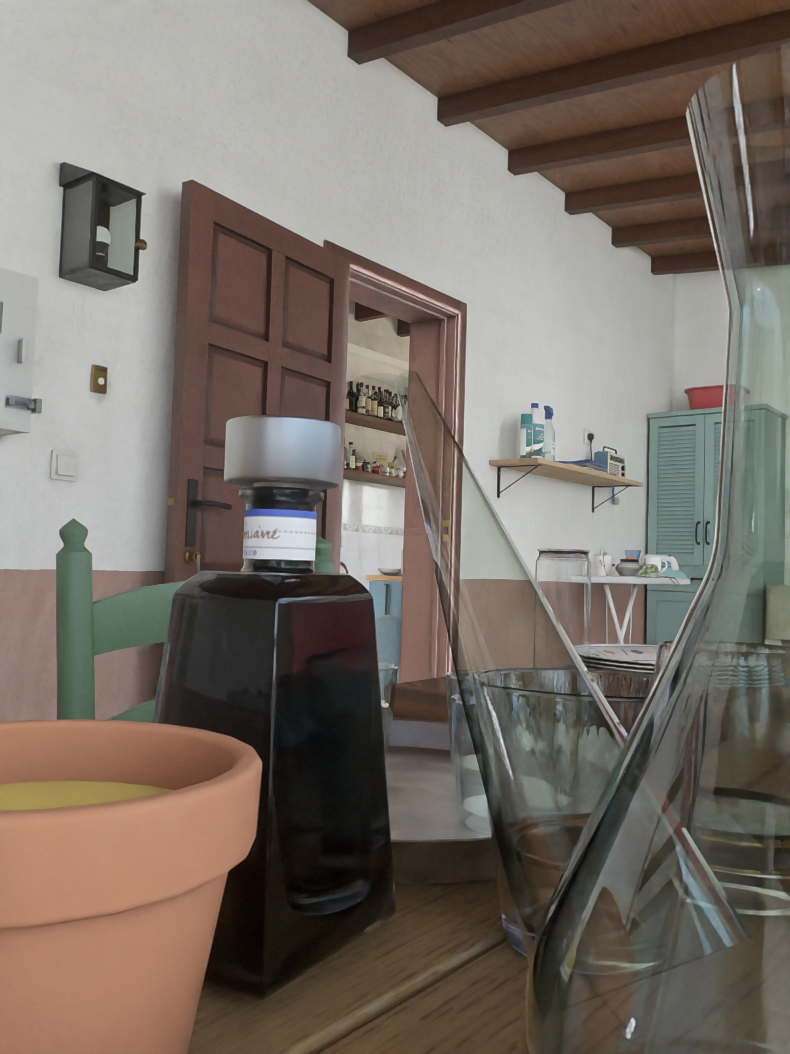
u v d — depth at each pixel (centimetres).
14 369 226.2
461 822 45.4
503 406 436.4
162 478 277.0
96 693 258.2
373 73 359.7
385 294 372.5
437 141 394.3
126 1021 17.8
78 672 82.3
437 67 367.9
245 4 305.7
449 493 400.8
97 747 25.2
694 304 603.7
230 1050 24.2
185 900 18.6
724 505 540.0
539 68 360.1
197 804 18.0
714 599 539.1
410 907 34.9
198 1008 26.4
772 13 307.1
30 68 243.7
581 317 503.3
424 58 361.8
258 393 293.2
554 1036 25.6
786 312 566.7
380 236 362.4
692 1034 25.9
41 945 16.5
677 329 609.9
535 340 461.8
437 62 363.9
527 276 455.8
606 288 529.3
